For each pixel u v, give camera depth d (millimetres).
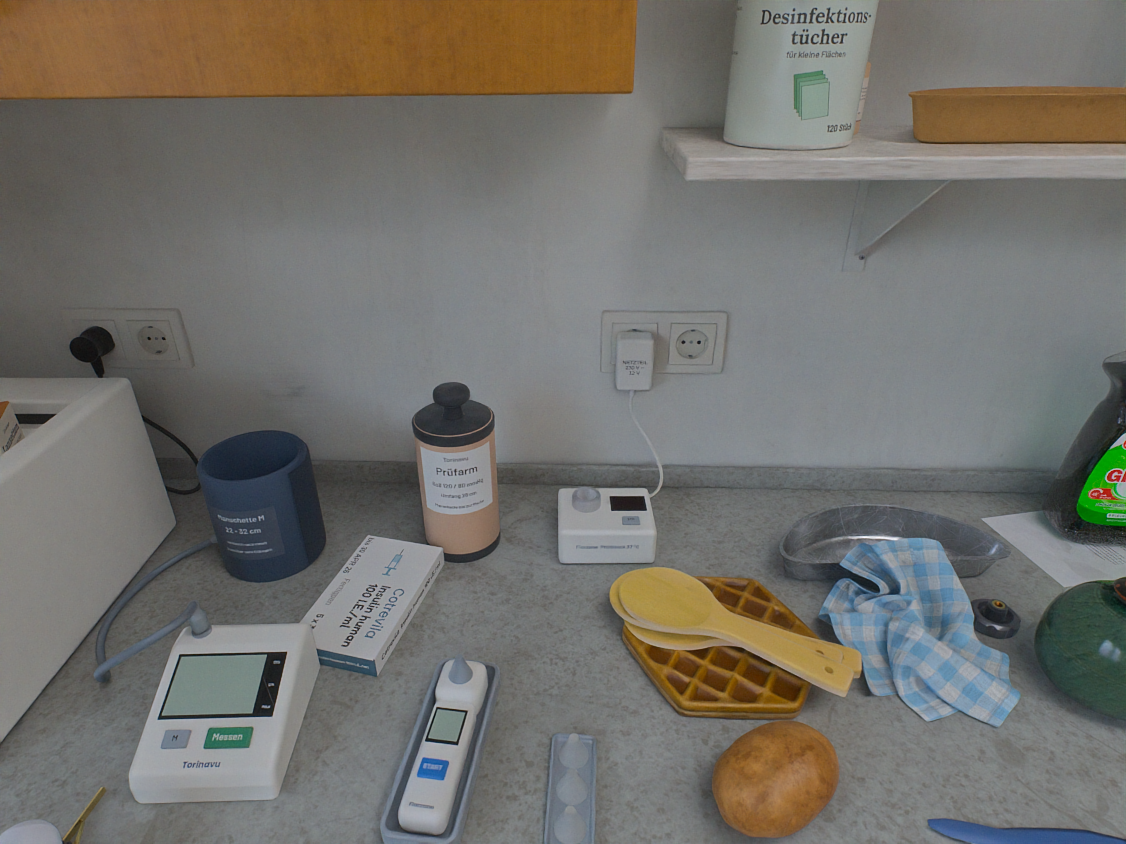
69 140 785
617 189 782
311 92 452
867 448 926
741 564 799
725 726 612
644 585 709
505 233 812
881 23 694
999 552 762
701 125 746
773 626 693
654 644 670
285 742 571
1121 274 800
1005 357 855
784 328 851
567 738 599
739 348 866
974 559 742
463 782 563
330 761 587
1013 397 880
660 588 704
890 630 674
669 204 787
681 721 617
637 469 926
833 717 618
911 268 808
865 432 914
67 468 675
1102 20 683
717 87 728
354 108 755
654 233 803
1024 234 784
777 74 561
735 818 502
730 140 616
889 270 811
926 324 840
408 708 633
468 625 721
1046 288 812
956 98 574
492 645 697
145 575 795
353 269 841
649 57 718
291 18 433
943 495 913
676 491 929
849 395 890
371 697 644
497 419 931
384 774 576
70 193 814
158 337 896
